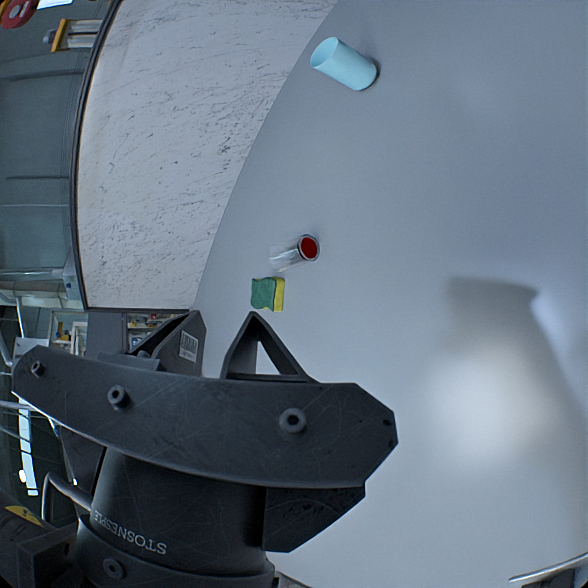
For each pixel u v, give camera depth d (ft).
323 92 1.470
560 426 0.417
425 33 0.748
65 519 17.094
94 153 1.712
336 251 1.373
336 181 1.377
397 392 1.014
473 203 0.759
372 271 1.170
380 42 1.007
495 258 0.701
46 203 16.295
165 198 2.498
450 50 0.676
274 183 1.965
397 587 0.677
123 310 3.448
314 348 1.496
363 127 1.194
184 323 0.341
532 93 0.442
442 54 0.718
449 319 0.849
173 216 2.721
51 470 22.311
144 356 0.191
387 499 0.949
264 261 2.037
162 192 2.426
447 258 0.862
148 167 2.132
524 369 0.584
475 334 0.756
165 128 1.900
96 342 4.716
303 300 1.601
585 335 0.405
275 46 1.601
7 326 17.913
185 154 2.208
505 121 0.584
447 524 0.650
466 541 0.536
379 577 0.807
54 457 25.919
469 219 0.779
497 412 0.638
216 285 3.042
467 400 0.747
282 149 1.891
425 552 0.668
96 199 2.085
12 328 18.560
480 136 0.689
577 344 0.428
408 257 1.010
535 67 0.374
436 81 0.792
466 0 0.449
